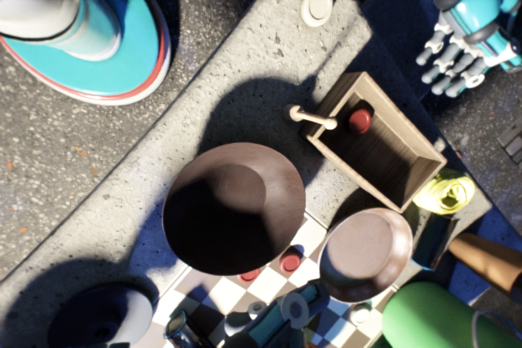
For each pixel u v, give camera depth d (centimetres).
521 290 48.9
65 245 32.6
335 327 51.5
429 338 46.0
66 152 94.9
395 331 50.9
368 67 37.1
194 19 93.6
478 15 17.1
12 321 33.7
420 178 41.5
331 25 33.8
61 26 44.4
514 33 134.8
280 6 31.4
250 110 33.9
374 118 39.4
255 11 31.1
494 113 147.6
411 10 68.9
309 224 42.5
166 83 96.7
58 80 76.1
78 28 47.0
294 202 36.1
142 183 32.8
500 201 170.9
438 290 51.8
